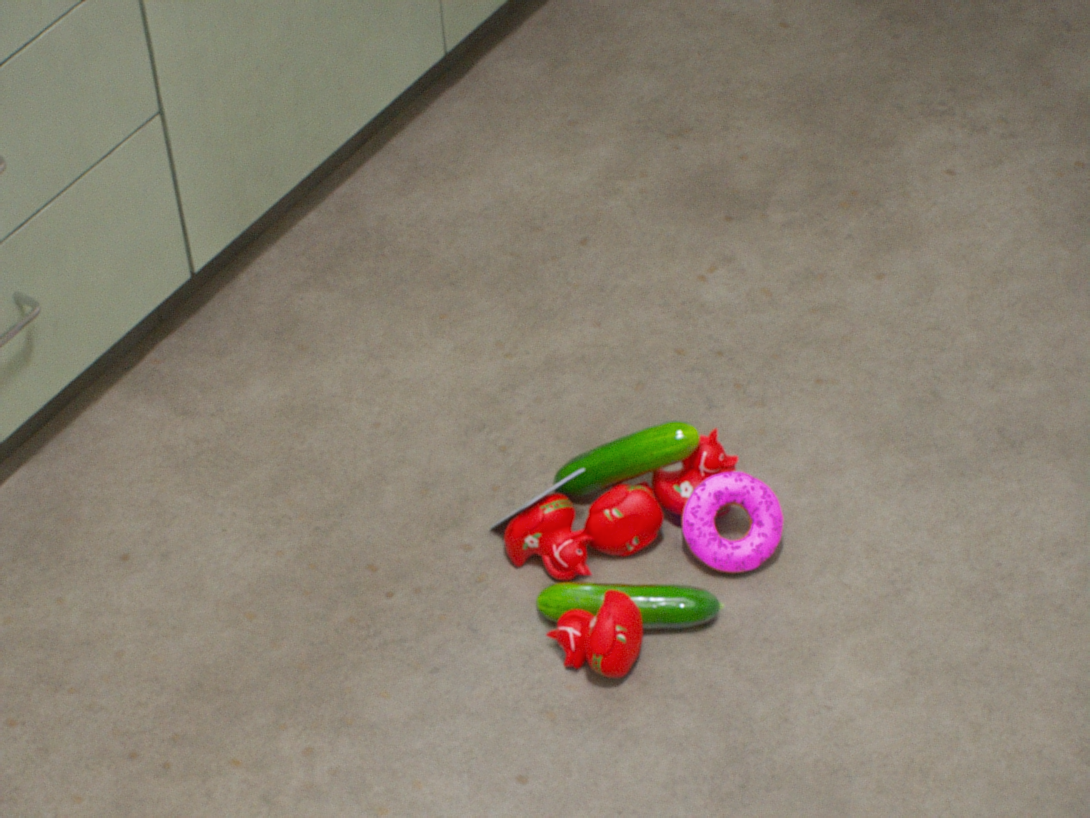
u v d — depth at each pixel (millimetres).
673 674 2975
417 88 3641
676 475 3099
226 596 3101
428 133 3601
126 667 3045
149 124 3119
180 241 3251
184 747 2964
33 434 3293
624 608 2943
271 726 2974
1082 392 3200
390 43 3427
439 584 3087
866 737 2898
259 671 3025
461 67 3685
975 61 3606
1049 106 3535
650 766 2896
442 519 3151
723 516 3119
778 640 2994
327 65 3342
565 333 3335
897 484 3129
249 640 3056
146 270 3222
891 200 3443
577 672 2988
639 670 2982
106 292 3180
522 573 3088
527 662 3003
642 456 3061
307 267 3450
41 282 3081
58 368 3166
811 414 3212
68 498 3222
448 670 3004
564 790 2885
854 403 3218
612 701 2958
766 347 3291
